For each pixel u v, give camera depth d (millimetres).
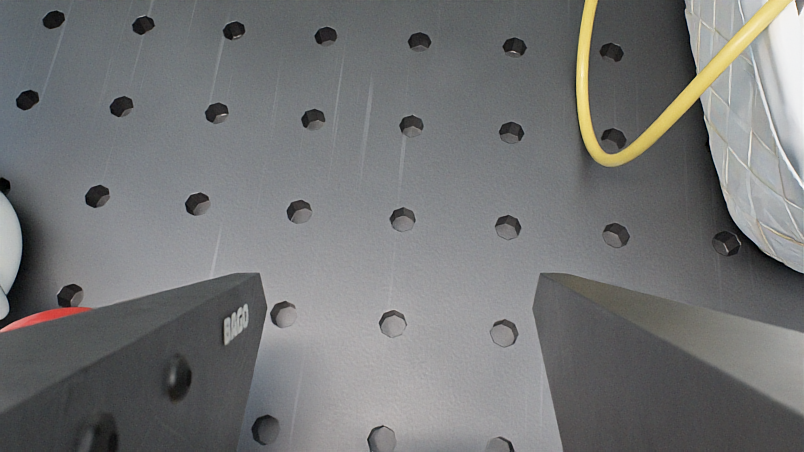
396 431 270
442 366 278
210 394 93
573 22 337
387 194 307
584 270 291
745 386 51
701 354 61
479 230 299
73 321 77
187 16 345
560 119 318
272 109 324
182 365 78
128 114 326
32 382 52
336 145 316
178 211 307
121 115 340
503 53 332
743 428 51
